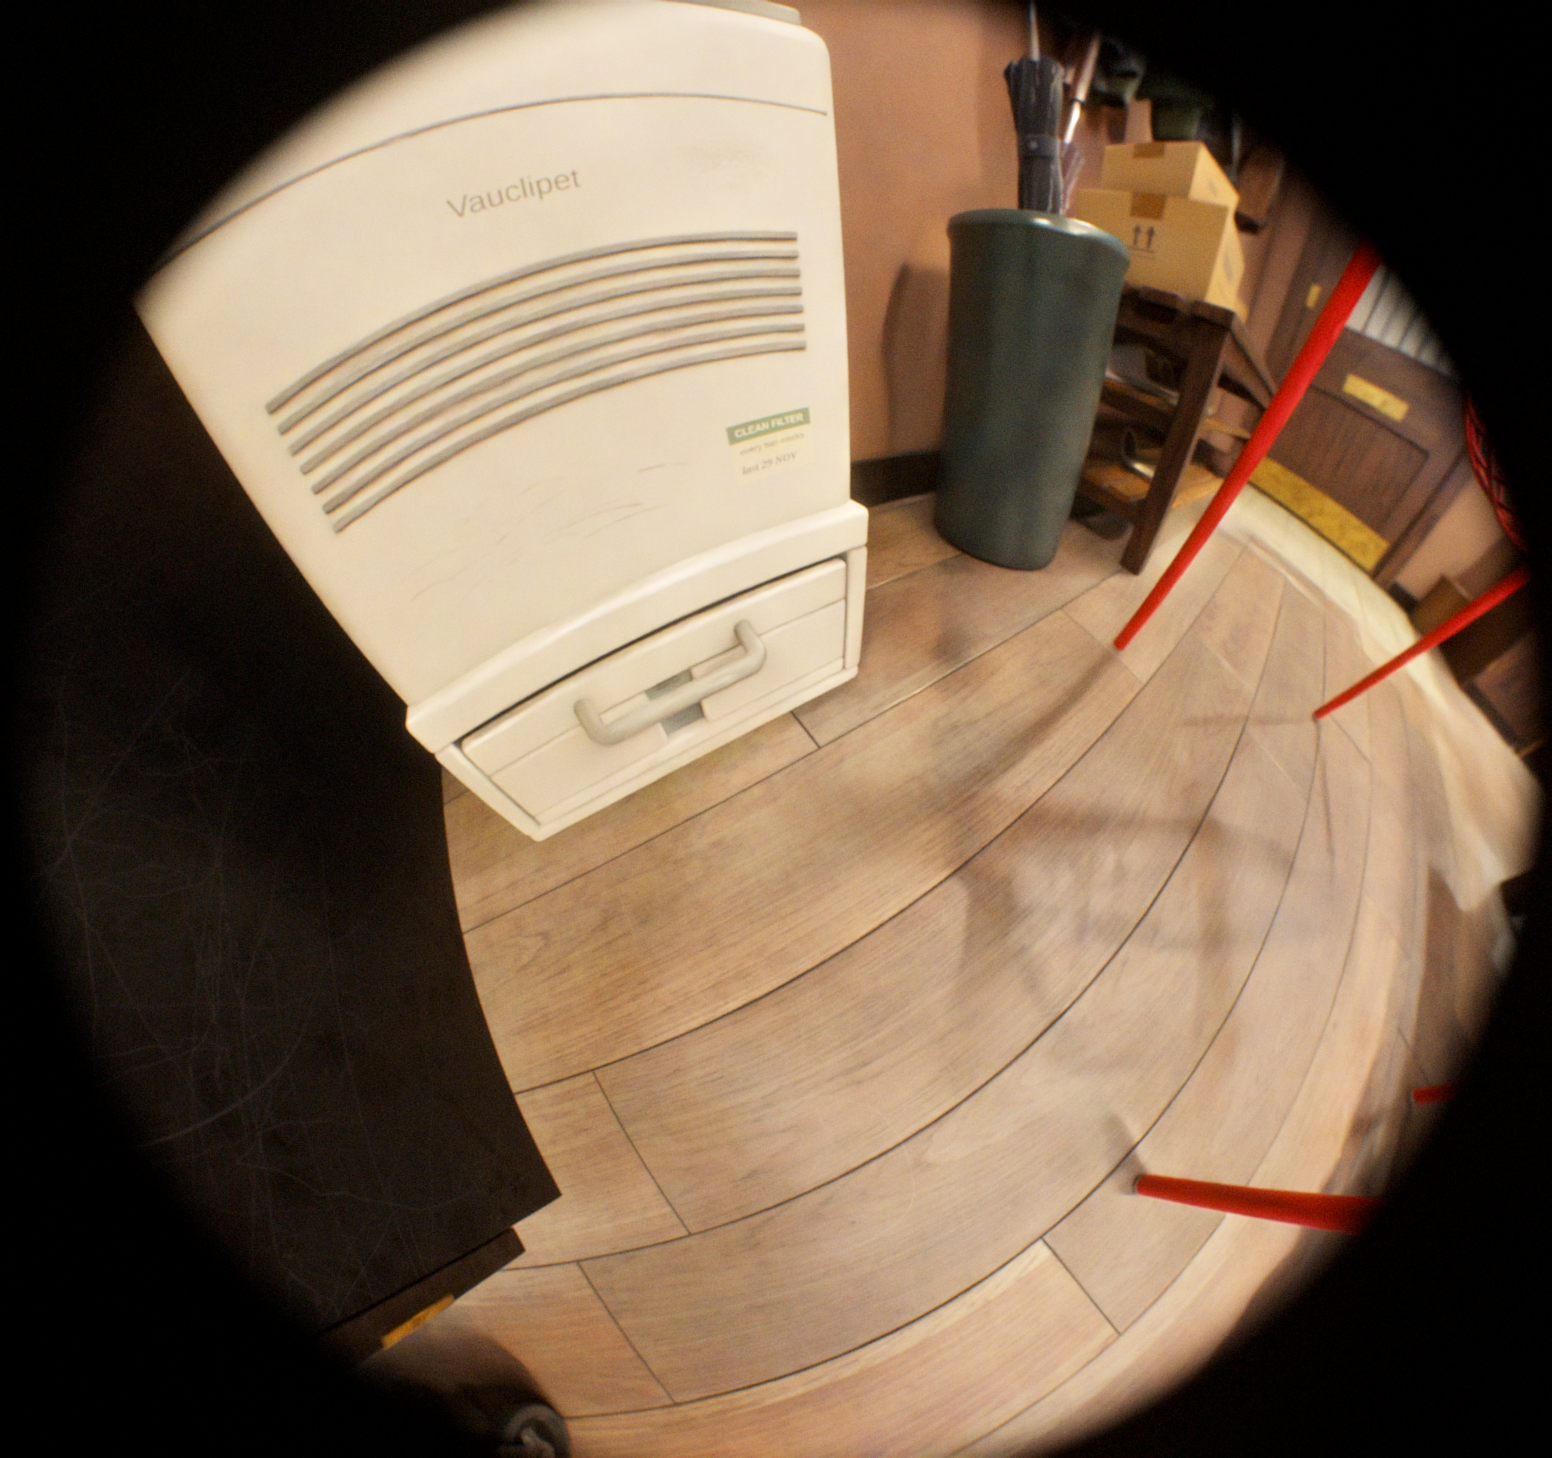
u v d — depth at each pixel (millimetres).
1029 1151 165
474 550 158
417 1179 89
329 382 65
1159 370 388
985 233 191
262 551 155
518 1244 101
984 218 176
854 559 278
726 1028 253
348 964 148
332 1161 58
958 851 313
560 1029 251
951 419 416
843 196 225
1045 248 171
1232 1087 134
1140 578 507
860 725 391
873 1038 240
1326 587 531
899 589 496
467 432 118
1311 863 214
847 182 209
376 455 98
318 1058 89
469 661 195
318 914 143
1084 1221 115
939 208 250
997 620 456
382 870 228
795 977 274
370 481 104
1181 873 261
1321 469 637
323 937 139
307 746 187
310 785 179
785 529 239
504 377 109
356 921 174
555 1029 251
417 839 297
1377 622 436
